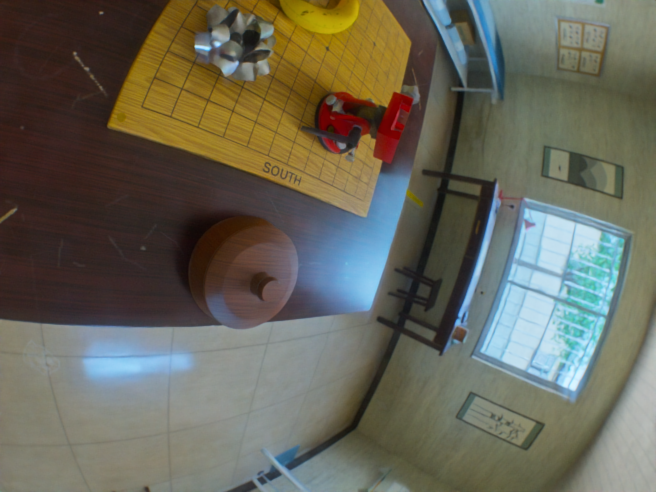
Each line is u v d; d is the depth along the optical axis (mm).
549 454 1407
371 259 577
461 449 2109
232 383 1366
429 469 2272
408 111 297
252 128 274
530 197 2105
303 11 231
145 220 234
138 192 221
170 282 271
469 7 1579
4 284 127
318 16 243
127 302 237
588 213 1642
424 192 2519
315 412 2224
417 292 2877
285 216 370
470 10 1612
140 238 234
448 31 1681
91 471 724
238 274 256
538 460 1466
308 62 294
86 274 197
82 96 148
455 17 1645
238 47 197
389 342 3003
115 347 833
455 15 1643
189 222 271
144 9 151
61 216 167
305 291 446
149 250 245
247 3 207
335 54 319
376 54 380
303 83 300
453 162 2735
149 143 214
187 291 290
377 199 529
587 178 1641
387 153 320
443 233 2755
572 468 1118
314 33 282
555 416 1523
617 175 1377
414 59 501
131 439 921
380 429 2842
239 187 305
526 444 1631
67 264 180
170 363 1046
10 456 360
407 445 2551
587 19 822
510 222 2246
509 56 1954
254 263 266
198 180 265
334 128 340
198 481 1341
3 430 373
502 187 2326
